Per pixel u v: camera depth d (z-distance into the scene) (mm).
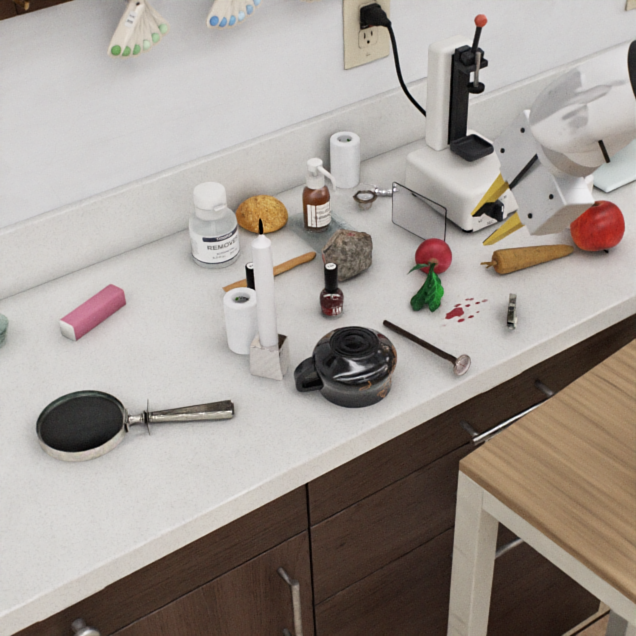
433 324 1429
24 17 1327
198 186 1498
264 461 1253
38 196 1468
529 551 1735
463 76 1538
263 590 1380
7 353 1414
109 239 1547
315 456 1258
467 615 1425
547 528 1199
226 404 1306
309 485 1318
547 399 1452
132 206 1539
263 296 1286
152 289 1507
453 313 1444
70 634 1215
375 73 1686
